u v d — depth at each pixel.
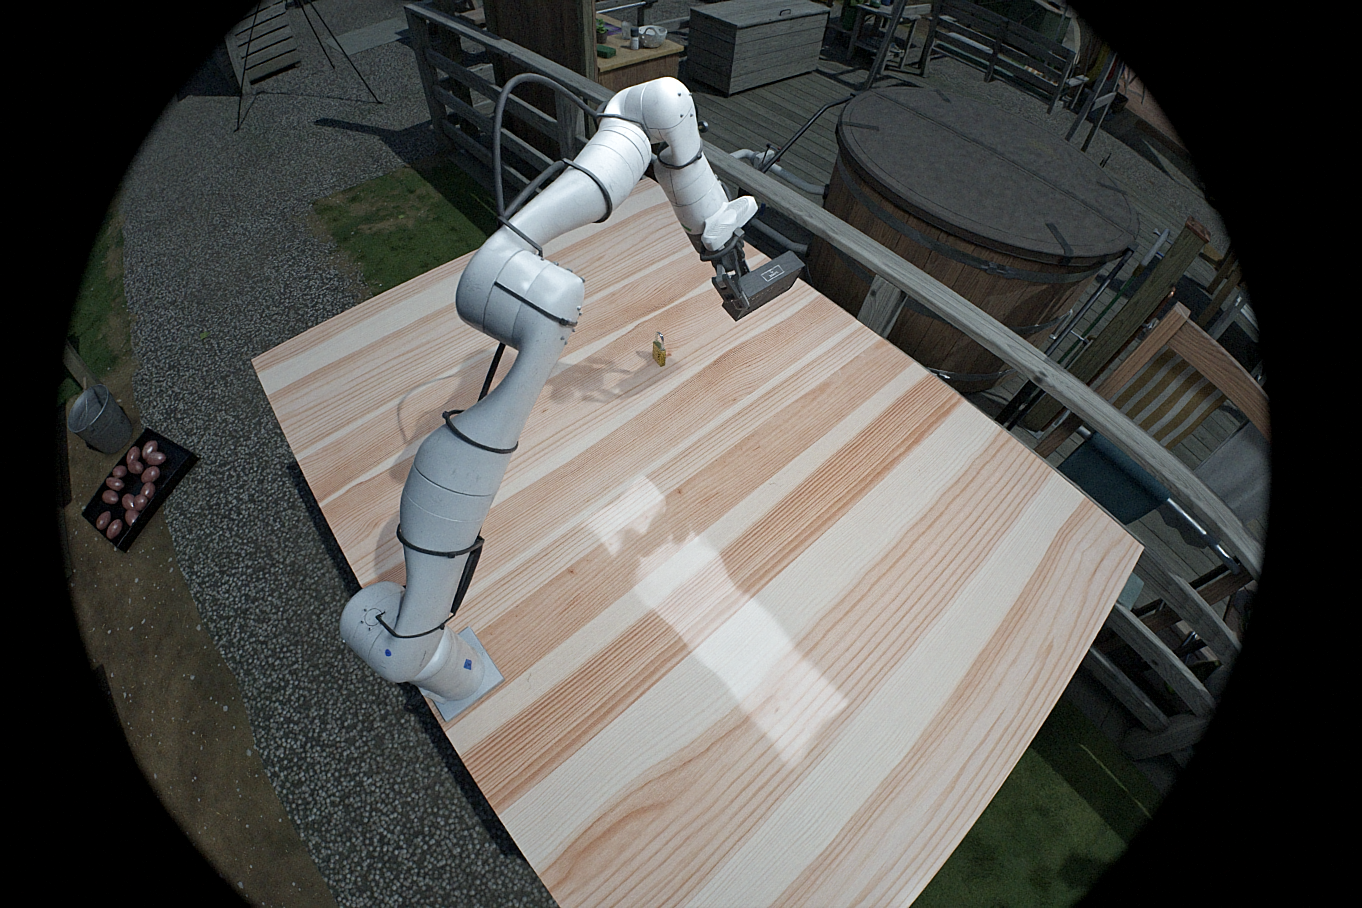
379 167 3.359
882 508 1.072
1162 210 3.730
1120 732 1.631
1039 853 1.435
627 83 2.486
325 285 2.694
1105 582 0.995
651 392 1.212
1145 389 1.278
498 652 0.889
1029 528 1.058
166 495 1.968
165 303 2.613
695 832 0.756
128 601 1.727
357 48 4.691
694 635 0.919
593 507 1.046
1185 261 1.493
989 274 1.866
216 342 2.454
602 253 1.478
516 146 2.683
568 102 2.103
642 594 0.955
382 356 1.240
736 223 0.695
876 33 4.730
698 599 0.954
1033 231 1.742
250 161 3.452
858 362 1.291
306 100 4.018
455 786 1.515
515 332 0.482
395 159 3.418
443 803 1.486
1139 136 4.666
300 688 1.633
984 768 0.809
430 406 1.165
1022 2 5.202
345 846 1.395
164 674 1.604
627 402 1.193
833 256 2.339
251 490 2.019
